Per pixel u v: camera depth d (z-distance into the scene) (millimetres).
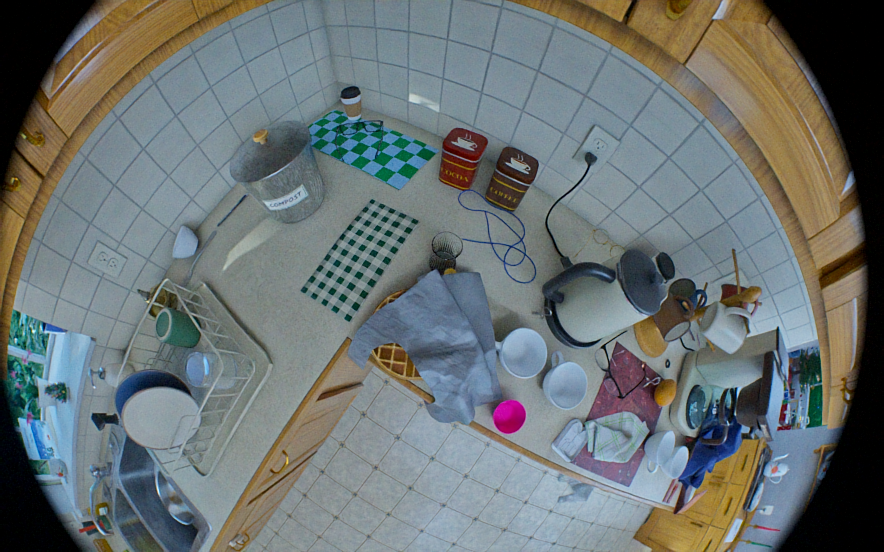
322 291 500
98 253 240
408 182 611
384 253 538
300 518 954
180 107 293
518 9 263
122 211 279
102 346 292
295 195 471
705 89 79
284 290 498
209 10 99
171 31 80
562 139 470
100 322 281
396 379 456
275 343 459
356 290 506
